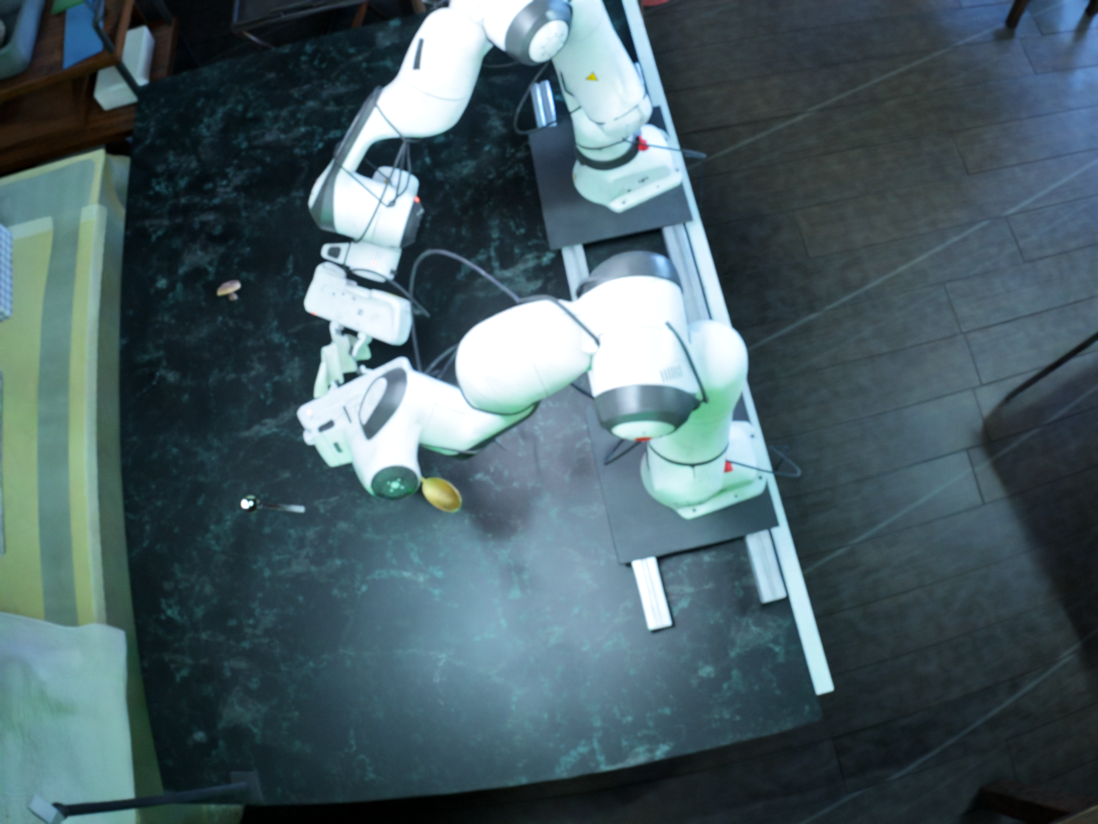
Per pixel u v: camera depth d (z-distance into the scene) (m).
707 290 1.839
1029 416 2.518
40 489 1.617
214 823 1.610
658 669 1.476
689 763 2.048
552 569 1.562
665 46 3.146
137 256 1.845
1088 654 2.162
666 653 1.490
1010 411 2.526
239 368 1.728
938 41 3.185
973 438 2.488
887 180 2.898
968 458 2.459
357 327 1.466
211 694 1.396
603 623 1.515
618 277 1.024
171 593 1.488
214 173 1.954
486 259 1.861
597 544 1.587
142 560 1.514
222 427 1.665
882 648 2.200
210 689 1.401
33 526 1.573
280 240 1.874
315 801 1.312
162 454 1.628
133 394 1.686
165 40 2.563
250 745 1.354
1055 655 2.167
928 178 2.905
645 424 0.960
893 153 2.948
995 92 3.082
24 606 1.479
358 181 1.347
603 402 0.971
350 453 1.264
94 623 1.481
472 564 1.561
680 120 2.997
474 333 1.049
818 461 2.459
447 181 1.950
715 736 1.415
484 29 1.284
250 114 2.035
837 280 2.727
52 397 1.725
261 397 1.700
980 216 2.840
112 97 2.396
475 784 1.355
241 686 1.411
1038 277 2.737
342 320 1.474
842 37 3.181
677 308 1.026
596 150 1.732
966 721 2.089
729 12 3.226
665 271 1.037
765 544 1.553
